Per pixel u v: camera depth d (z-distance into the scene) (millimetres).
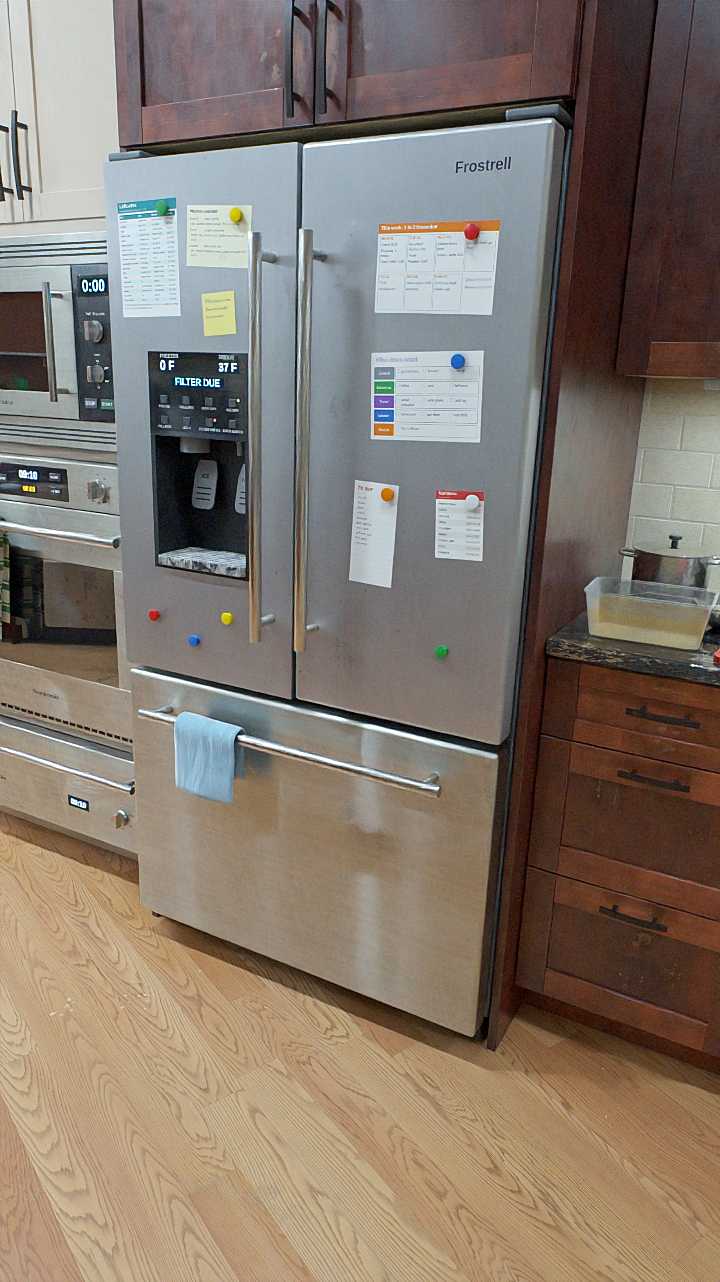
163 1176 1570
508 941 1822
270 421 1679
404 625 1648
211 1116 1700
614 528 2032
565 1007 1987
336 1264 1425
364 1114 1717
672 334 1715
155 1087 1764
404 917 1819
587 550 1841
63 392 2075
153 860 2150
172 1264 1416
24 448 2250
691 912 1687
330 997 2037
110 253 1763
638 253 1702
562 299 1440
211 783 1873
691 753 1611
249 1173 1582
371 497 1615
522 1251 1457
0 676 2449
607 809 1726
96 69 1874
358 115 1502
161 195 1672
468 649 1597
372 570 1652
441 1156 1630
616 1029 1938
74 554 2192
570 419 1564
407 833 1763
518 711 1662
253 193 1579
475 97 1404
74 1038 1885
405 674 1674
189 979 2080
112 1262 1416
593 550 1888
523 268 1386
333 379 1593
